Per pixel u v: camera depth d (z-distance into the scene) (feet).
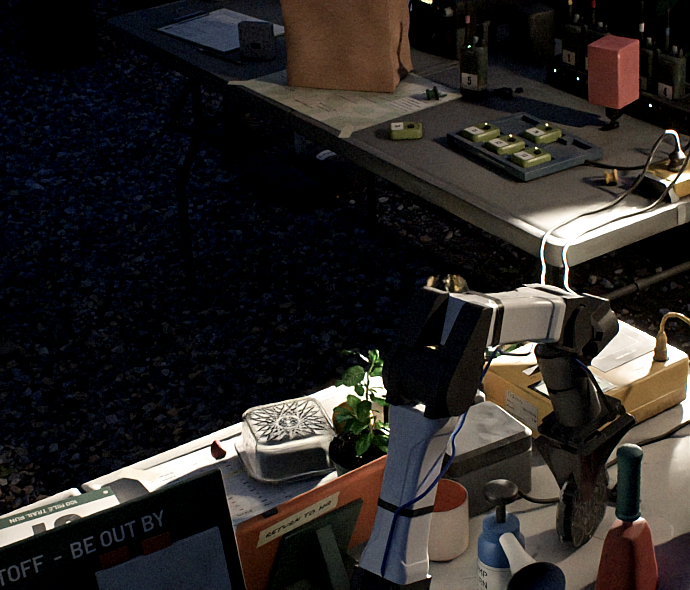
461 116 11.554
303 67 12.171
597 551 6.973
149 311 14.572
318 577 6.901
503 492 6.245
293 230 15.926
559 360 6.609
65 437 12.776
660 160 10.585
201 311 14.486
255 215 16.243
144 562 5.560
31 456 12.539
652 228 9.959
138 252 15.645
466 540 6.977
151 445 12.556
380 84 12.031
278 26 13.561
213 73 12.699
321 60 12.114
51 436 12.731
